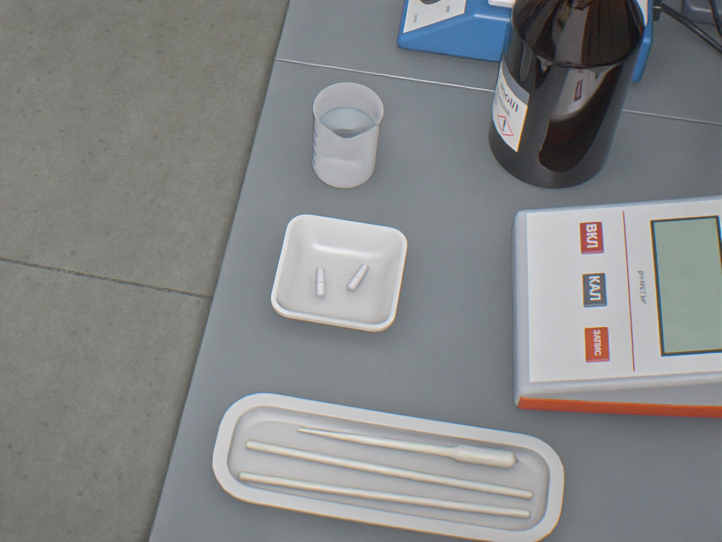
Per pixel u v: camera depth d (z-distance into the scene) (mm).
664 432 978
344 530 940
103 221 2213
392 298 1044
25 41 2476
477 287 1071
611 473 959
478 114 1187
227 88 2391
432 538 933
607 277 1016
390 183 1142
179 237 2188
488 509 935
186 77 2410
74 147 2314
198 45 2458
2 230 2205
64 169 2284
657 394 957
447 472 963
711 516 930
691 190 1125
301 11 1274
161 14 2510
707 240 1014
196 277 2137
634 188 1129
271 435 988
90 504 1886
